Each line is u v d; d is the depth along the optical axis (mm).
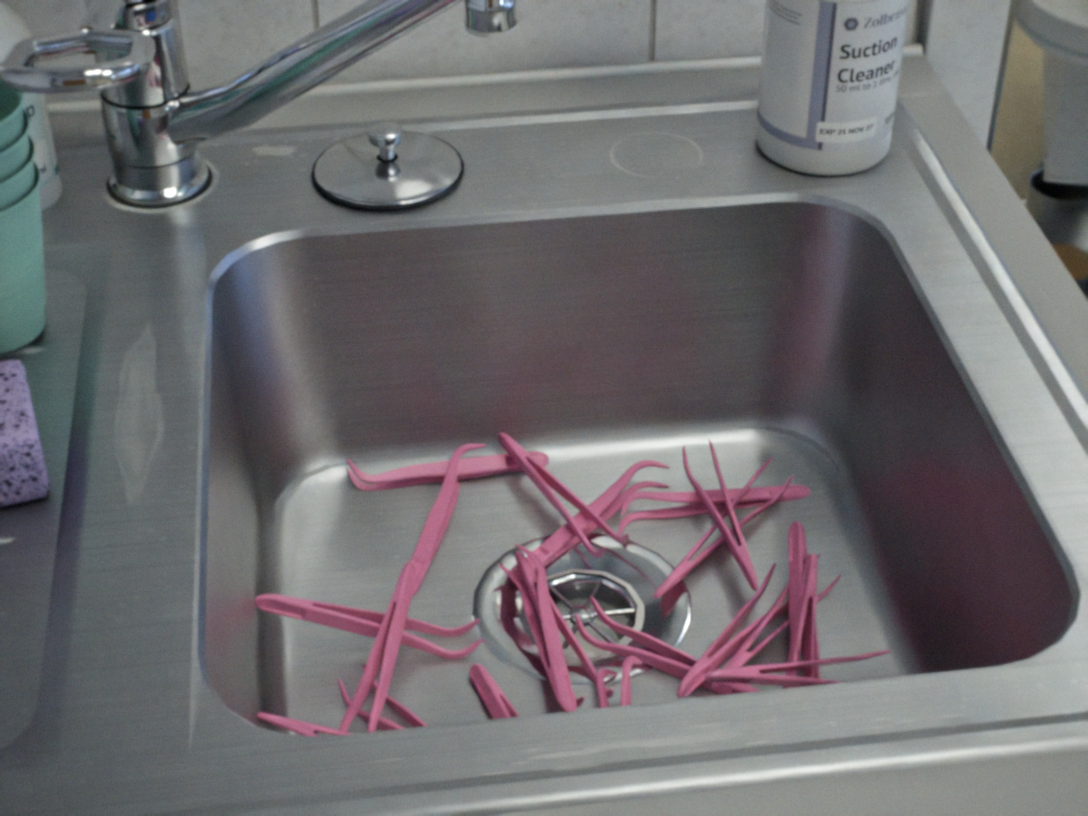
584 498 1000
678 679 891
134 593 719
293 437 995
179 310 878
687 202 959
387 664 866
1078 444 792
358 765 648
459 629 914
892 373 930
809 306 994
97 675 683
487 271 964
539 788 636
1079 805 633
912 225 937
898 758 647
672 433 1034
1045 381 828
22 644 705
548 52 1068
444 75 1065
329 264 948
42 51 718
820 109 949
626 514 990
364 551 966
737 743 655
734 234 972
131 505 762
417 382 996
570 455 1024
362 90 1057
